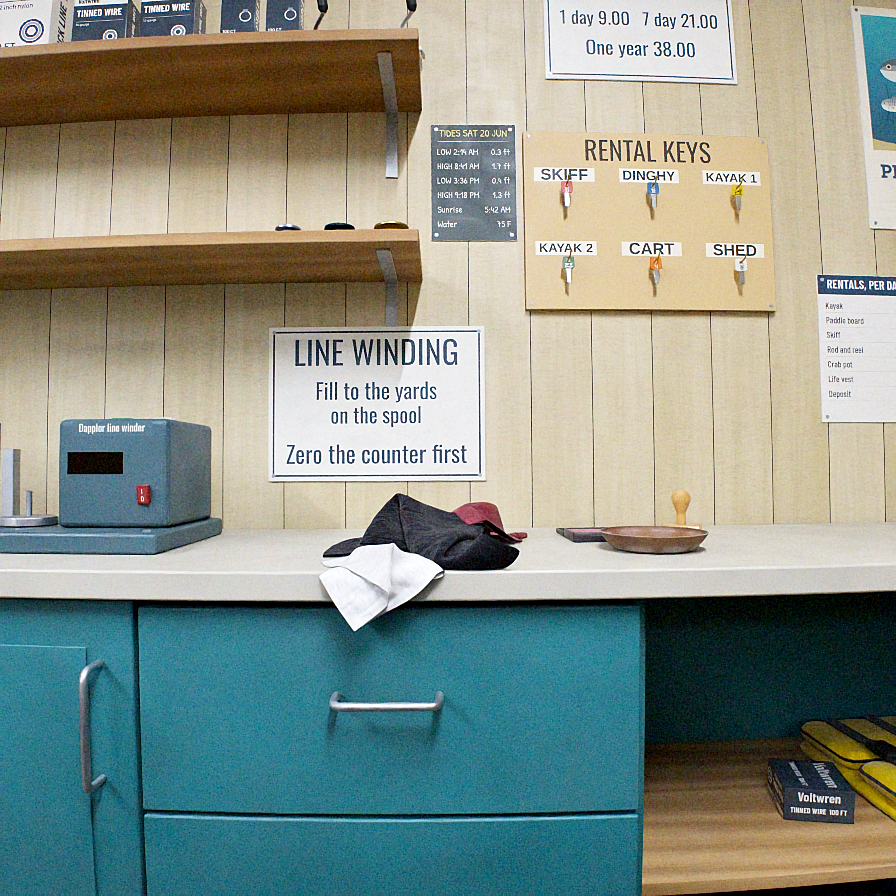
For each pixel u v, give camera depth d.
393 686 0.711
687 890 0.744
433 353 1.193
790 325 1.202
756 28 1.221
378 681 0.711
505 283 1.202
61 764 0.703
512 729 0.710
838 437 1.196
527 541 0.960
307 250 1.016
